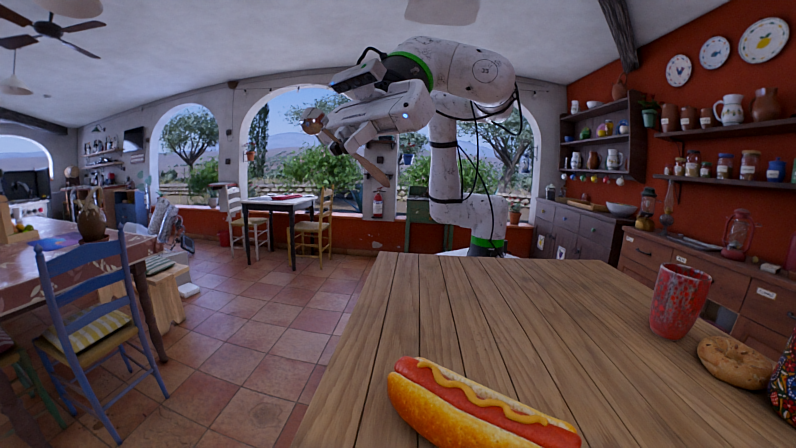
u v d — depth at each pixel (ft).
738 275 1.883
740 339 1.686
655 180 4.842
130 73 7.021
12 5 1.933
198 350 4.411
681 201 3.956
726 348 0.505
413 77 1.258
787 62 1.381
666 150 4.357
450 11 5.587
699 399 0.416
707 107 2.966
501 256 3.269
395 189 10.883
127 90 8.632
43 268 1.382
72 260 1.739
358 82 1.150
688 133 3.224
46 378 2.198
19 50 3.085
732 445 0.257
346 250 11.536
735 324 1.806
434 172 3.231
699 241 3.330
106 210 11.187
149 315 3.554
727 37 2.174
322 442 0.511
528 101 9.614
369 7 5.653
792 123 1.333
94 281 2.038
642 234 4.138
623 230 5.177
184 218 12.307
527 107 9.668
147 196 11.333
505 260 1.973
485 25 6.032
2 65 3.253
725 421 0.317
